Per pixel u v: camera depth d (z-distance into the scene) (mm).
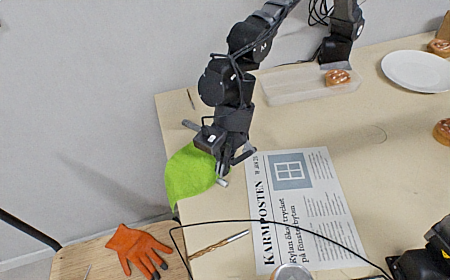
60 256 846
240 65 481
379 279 505
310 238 553
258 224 576
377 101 804
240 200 619
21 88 742
